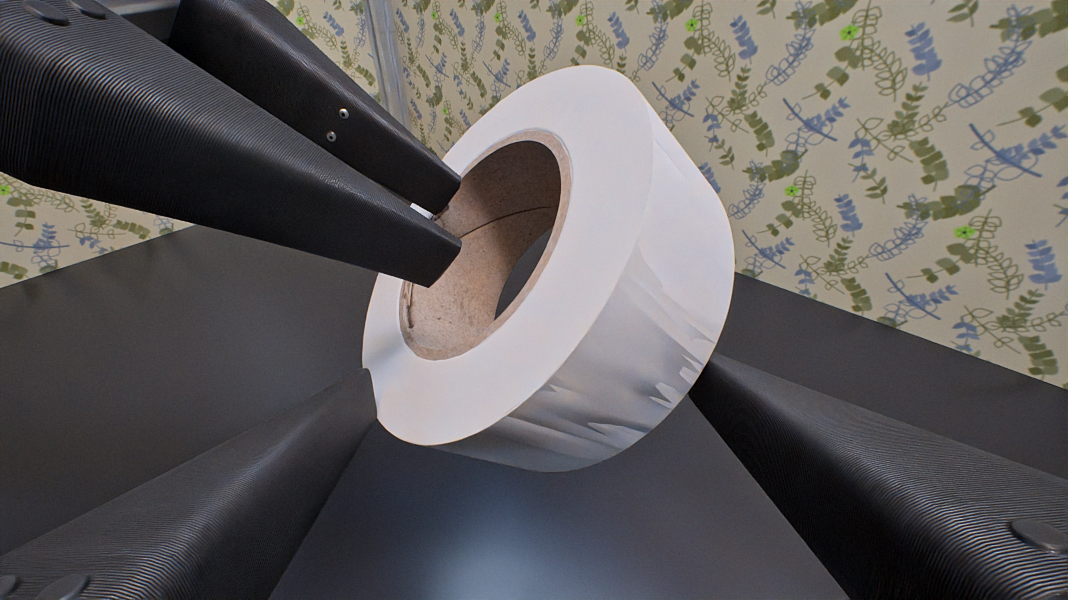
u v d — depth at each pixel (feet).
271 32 0.359
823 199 1.606
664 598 0.943
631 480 1.169
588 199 0.311
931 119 1.310
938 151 1.332
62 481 1.200
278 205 0.268
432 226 0.329
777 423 0.252
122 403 1.428
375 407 0.392
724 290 0.344
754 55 1.547
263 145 0.246
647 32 1.758
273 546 0.227
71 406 1.422
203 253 2.233
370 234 0.308
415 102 2.992
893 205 1.471
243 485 0.216
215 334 1.705
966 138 1.277
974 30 1.169
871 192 1.497
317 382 1.485
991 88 1.197
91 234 2.190
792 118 1.556
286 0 2.401
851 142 1.471
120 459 1.255
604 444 0.350
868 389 1.399
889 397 1.370
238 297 1.905
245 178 0.248
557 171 0.448
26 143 0.197
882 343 1.570
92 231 2.188
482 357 0.326
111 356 1.615
